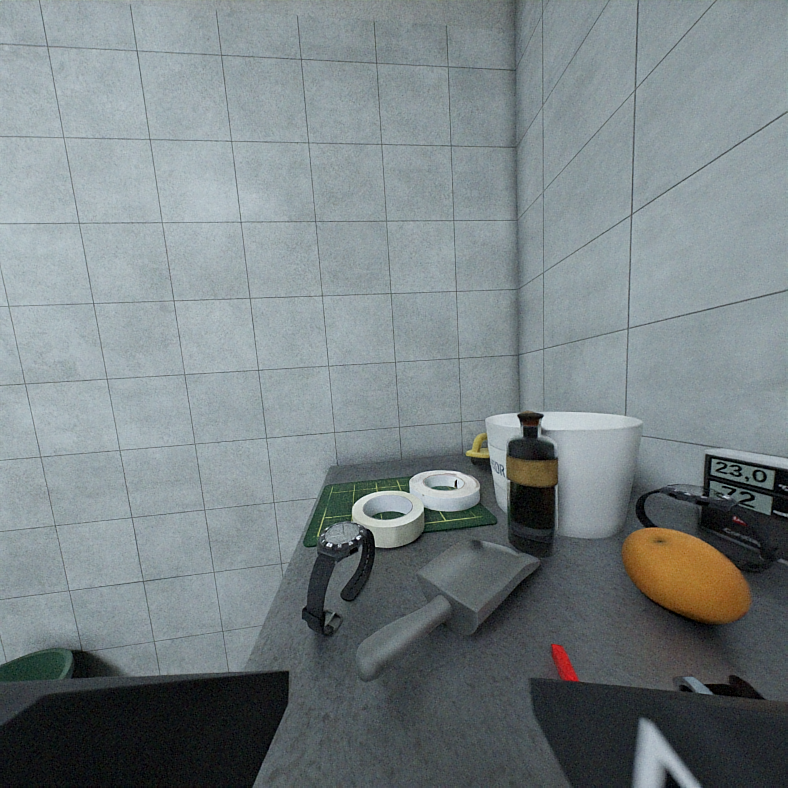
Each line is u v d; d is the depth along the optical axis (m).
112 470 0.647
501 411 0.736
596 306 0.482
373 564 0.285
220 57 0.585
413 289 0.678
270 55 0.594
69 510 0.645
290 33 0.594
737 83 0.291
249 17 0.583
